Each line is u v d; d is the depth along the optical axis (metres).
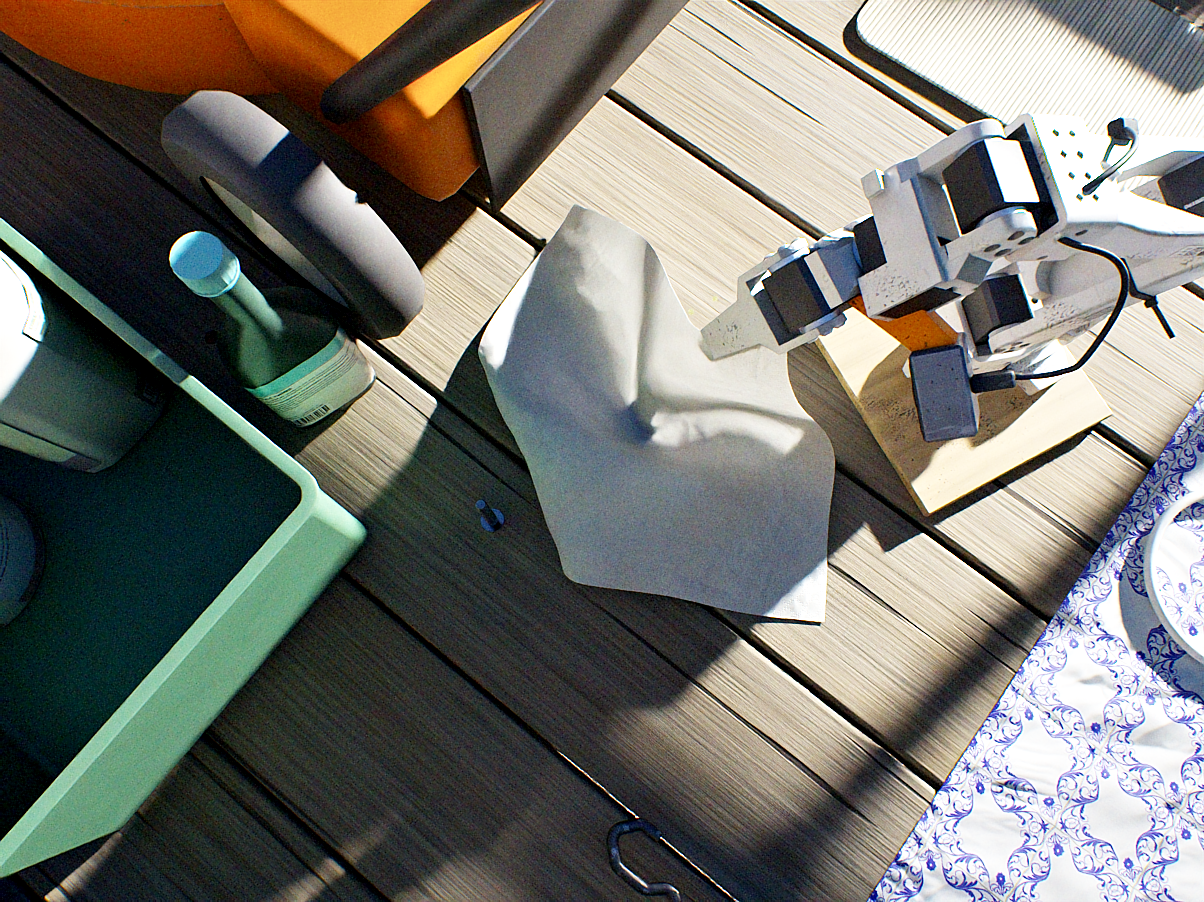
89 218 0.669
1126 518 0.608
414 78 0.398
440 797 0.567
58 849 0.488
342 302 0.597
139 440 0.622
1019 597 0.601
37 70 0.701
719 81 0.695
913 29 0.701
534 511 0.612
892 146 0.680
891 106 0.689
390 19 0.487
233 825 0.564
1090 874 0.552
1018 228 0.334
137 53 0.569
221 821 0.564
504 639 0.591
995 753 0.570
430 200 0.671
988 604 0.595
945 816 0.561
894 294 0.366
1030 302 0.558
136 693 0.439
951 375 0.374
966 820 0.560
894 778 0.568
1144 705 0.577
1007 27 0.701
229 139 0.470
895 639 0.589
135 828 0.564
